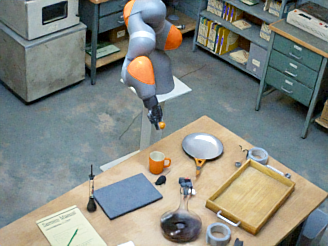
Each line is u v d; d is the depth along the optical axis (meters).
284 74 4.491
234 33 5.323
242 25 5.146
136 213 2.554
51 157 3.924
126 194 2.622
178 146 3.021
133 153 4.093
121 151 4.109
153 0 2.865
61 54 4.363
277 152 4.386
